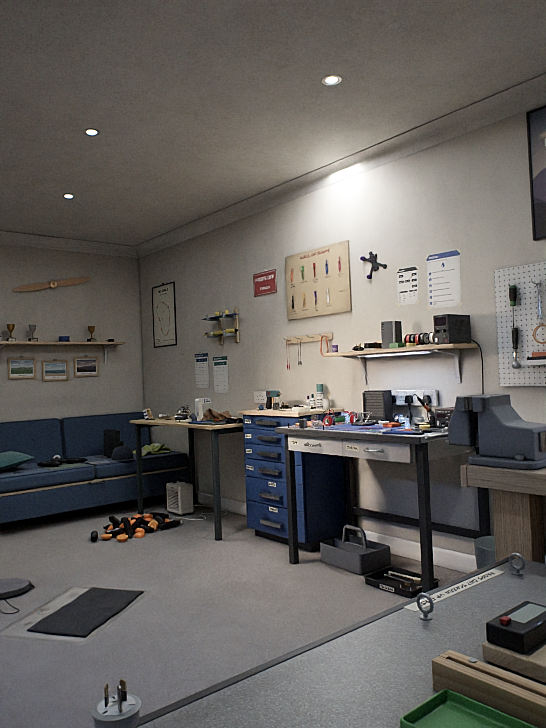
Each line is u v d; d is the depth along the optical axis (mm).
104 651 2383
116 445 5175
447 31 2331
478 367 3073
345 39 2359
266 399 4377
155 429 5736
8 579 3228
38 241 5305
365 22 2249
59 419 5340
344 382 3805
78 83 2621
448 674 577
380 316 3569
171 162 3620
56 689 2102
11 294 5156
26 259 5250
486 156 3022
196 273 5134
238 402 4689
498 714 526
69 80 2592
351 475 3708
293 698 586
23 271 5229
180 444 5380
